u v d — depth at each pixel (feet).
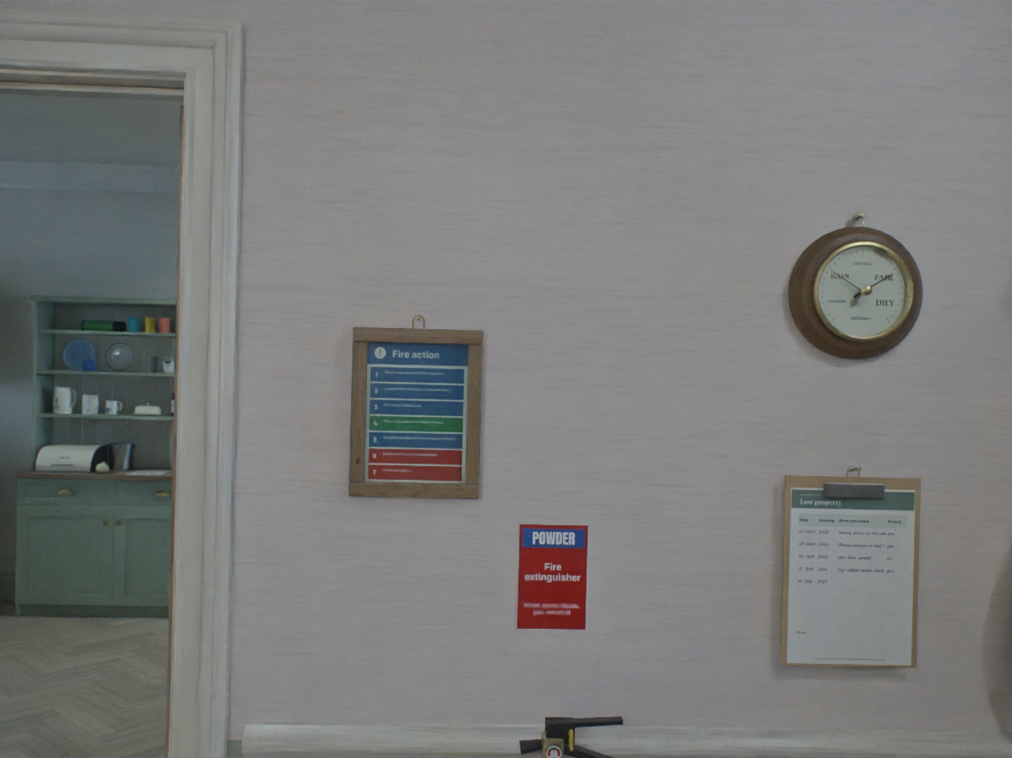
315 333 5.010
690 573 5.094
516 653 5.062
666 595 5.090
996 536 5.155
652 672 5.091
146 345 20.201
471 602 5.051
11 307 20.142
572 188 5.055
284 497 5.010
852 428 5.121
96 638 17.436
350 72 5.007
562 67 5.048
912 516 5.060
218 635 4.922
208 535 4.914
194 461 4.954
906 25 5.116
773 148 5.094
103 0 4.956
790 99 5.095
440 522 5.042
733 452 5.098
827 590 5.046
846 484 5.016
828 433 5.117
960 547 5.148
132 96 5.160
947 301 5.136
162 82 5.019
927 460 5.138
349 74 5.006
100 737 12.784
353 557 5.026
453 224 5.033
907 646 5.064
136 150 18.448
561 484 5.065
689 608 5.095
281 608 5.014
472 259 5.038
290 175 4.999
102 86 5.095
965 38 5.128
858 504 5.049
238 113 4.925
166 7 4.968
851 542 5.049
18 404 20.163
